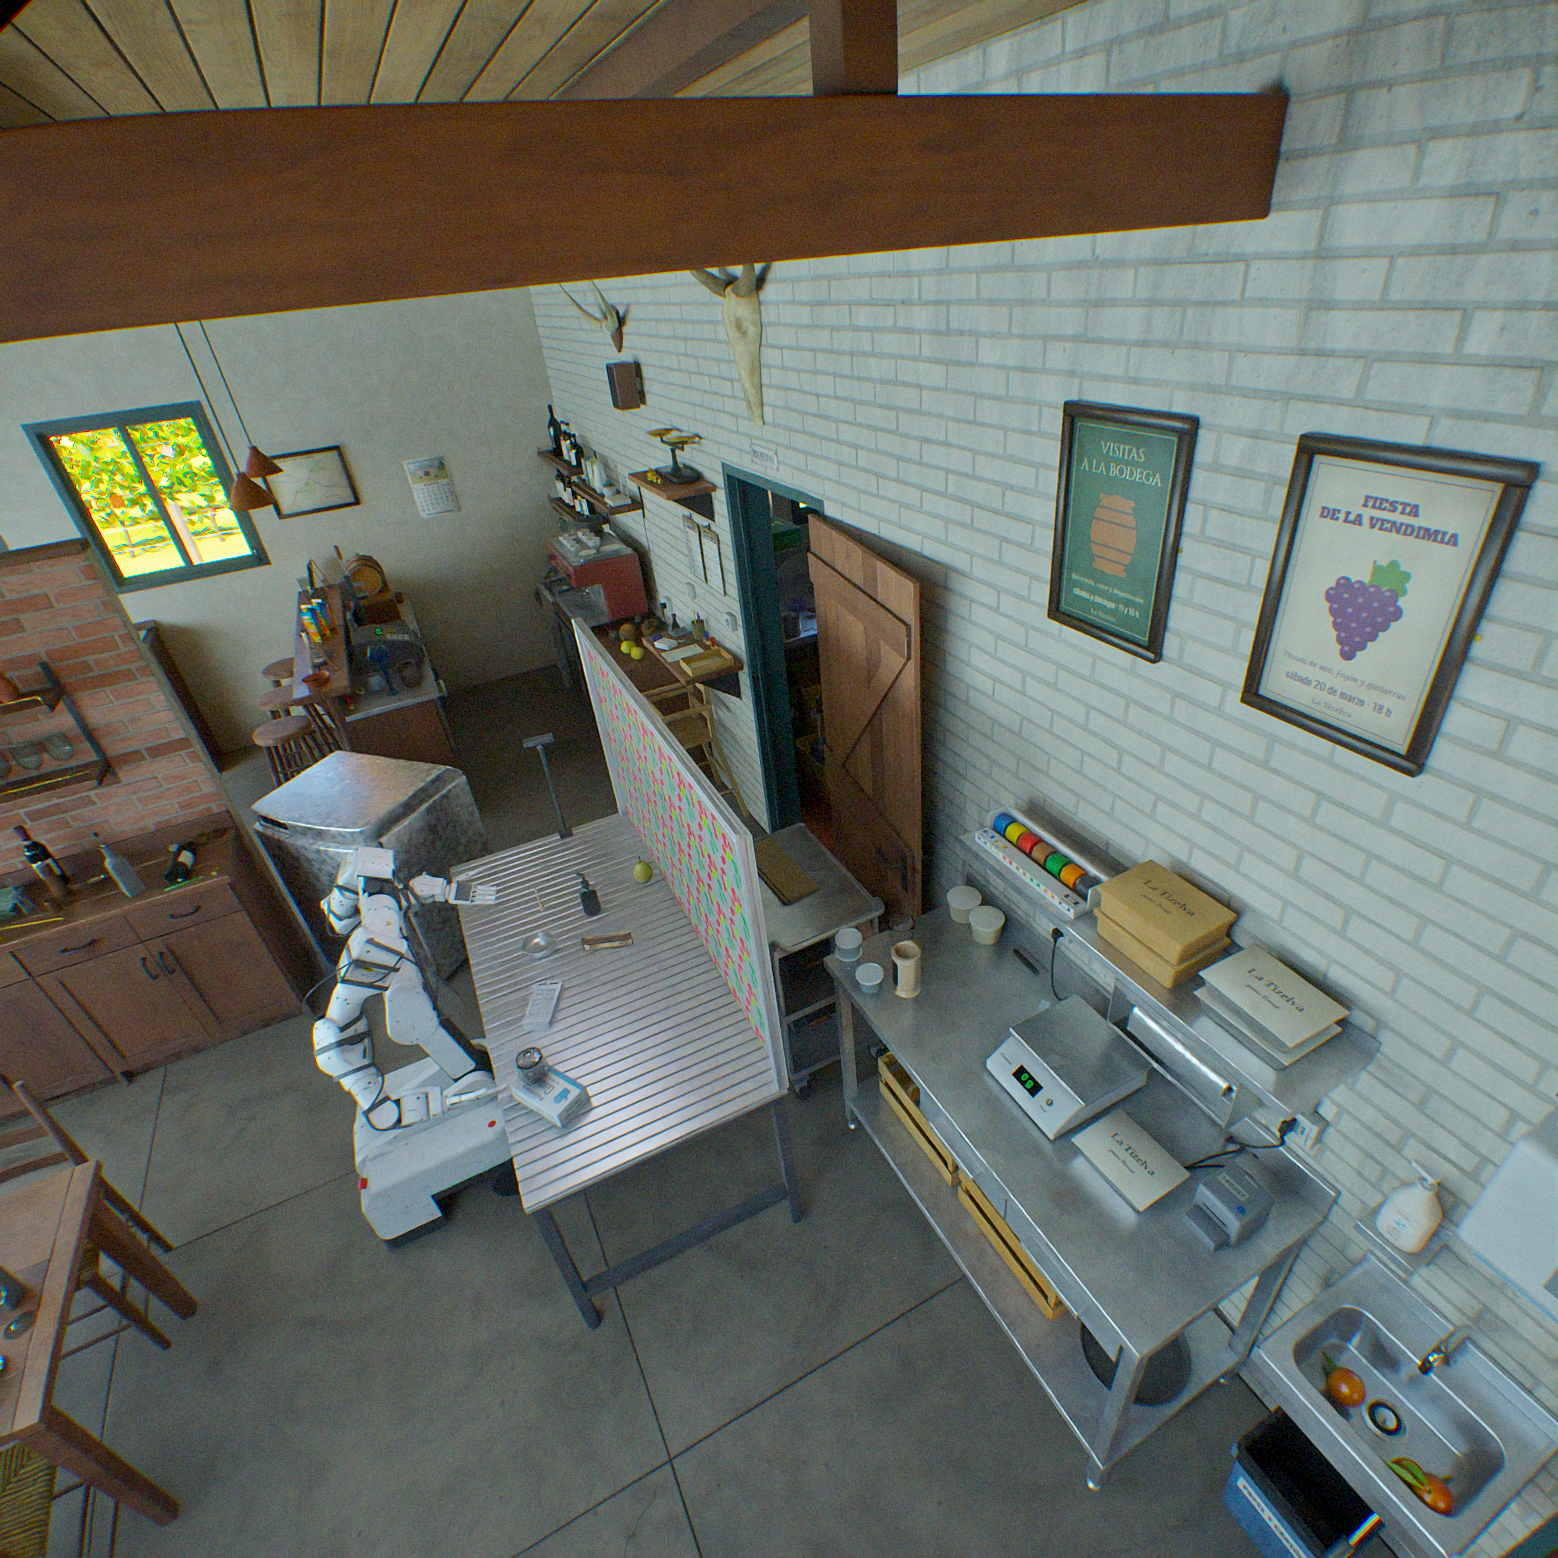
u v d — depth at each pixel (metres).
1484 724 1.287
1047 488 1.976
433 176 0.824
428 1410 2.502
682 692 4.887
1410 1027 1.567
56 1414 1.989
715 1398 2.475
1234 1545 2.099
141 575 5.684
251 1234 3.027
